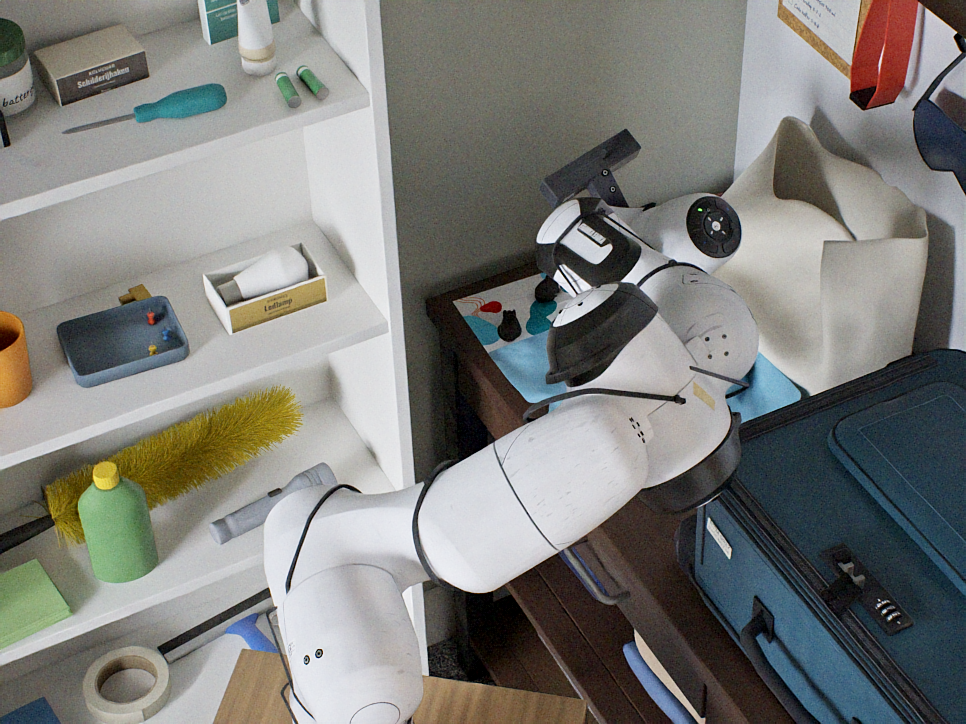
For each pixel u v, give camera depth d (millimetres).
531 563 1717
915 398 2102
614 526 2292
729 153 2764
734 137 2749
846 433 2068
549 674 2933
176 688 2694
